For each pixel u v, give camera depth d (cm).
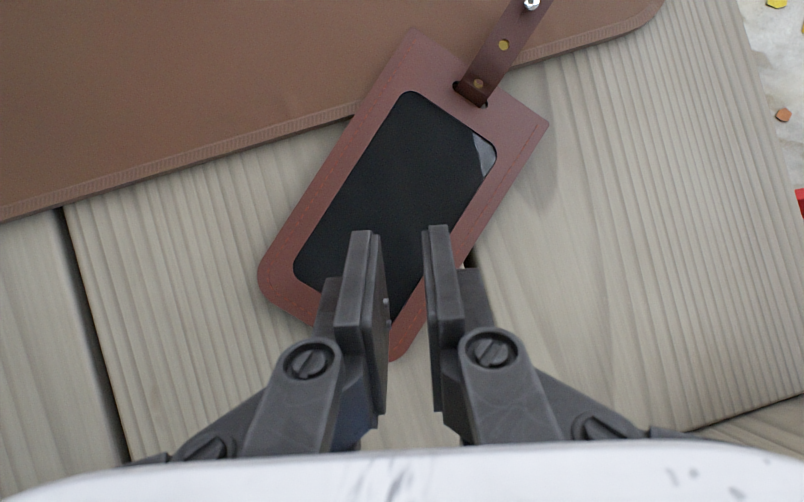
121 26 16.2
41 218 16.2
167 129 16.2
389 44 16.9
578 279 17.6
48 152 15.9
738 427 17.4
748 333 18.0
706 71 18.3
